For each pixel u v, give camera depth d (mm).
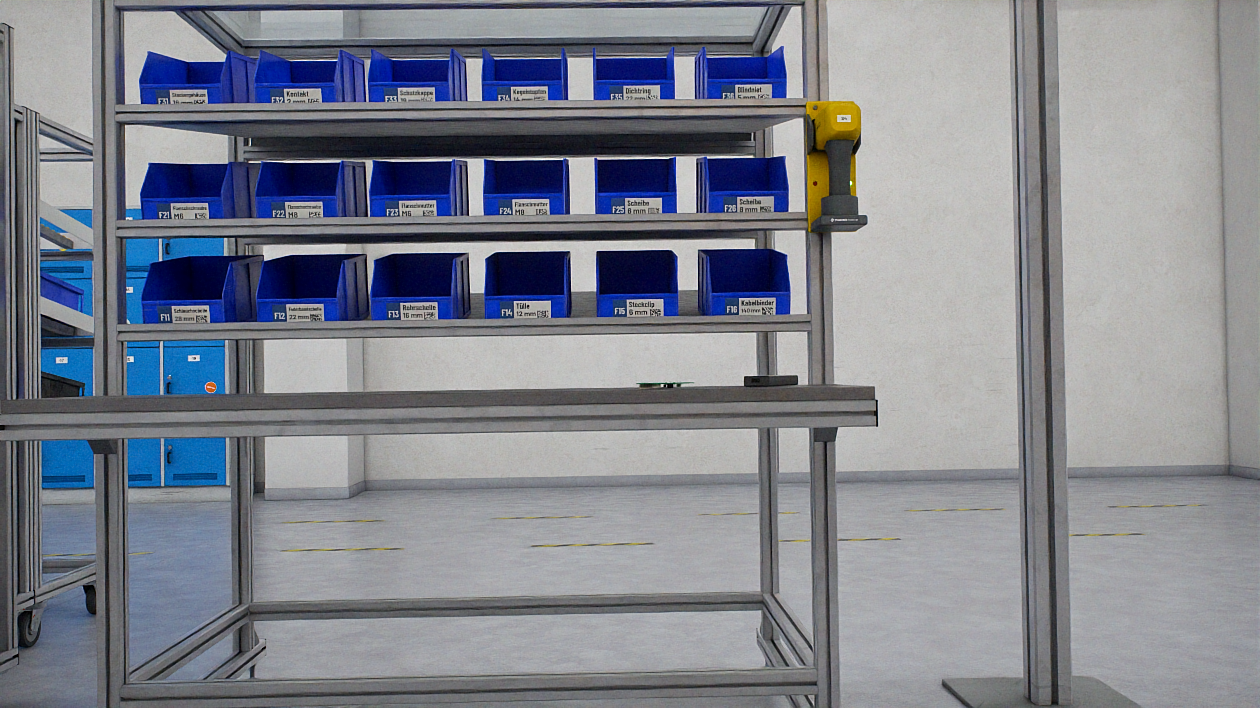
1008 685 2505
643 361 7137
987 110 7221
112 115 1881
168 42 7096
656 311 1931
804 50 1926
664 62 2151
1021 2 2384
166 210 1912
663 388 1709
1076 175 7228
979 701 2389
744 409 1609
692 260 7156
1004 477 7180
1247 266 6977
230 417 1590
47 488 6574
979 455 7181
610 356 7133
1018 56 2404
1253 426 6939
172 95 1915
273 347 6633
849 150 1819
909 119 7207
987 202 7211
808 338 1930
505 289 2147
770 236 2579
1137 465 7206
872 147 7198
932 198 7202
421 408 1598
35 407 1584
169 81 2036
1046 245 2393
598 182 2150
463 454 7098
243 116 1887
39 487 3045
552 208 1930
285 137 2575
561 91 1929
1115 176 7235
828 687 1907
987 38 7229
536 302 1923
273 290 2001
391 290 2088
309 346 6639
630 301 1927
